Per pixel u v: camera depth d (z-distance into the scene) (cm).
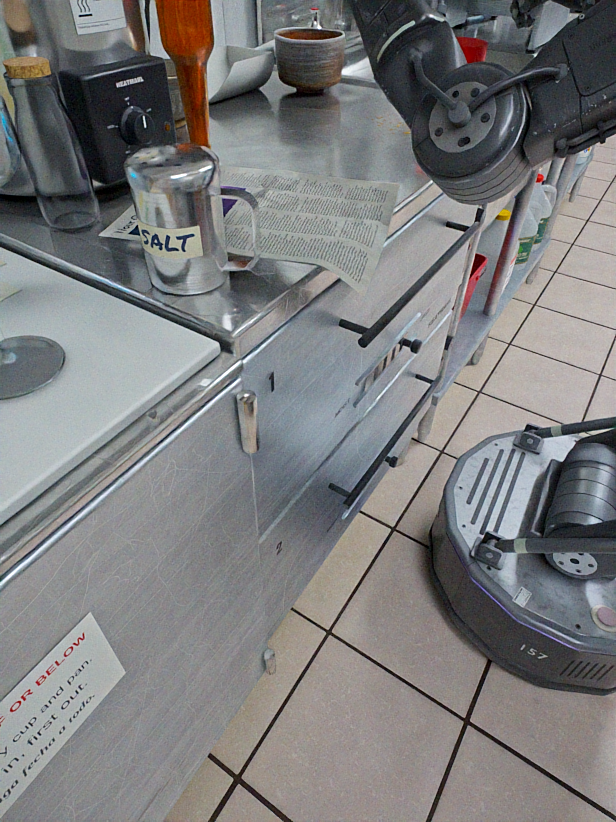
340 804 91.6
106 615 38.5
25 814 39.8
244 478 49.0
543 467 114.7
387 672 107.4
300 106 87.8
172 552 43.1
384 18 46.4
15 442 32.6
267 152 71.4
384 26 46.5
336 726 100.1
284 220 56.0
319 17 111.8
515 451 117.8
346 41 121.4
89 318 42.4
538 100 40.1
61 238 52.2
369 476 78.0
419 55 43.9
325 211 57.9
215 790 92.7
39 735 37.2
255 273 48.0
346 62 120.9
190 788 92.9
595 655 88.8
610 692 97.9
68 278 46.8
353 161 69.5
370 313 64.1
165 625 47.0
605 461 100.4
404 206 60.2
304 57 87.3
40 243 51.4
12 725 34.2
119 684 44.2
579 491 96.3
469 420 160.5
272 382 49.4
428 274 64.3
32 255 50.9
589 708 103.3
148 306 45.1
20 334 40.7
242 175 64.7
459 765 96.0
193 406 37.5
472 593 99.3
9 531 29.4
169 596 45.6
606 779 95.0
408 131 79.1
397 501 138.1
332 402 64.9
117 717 46.1
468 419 160.8
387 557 126.2
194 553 46.4
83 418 34.2
